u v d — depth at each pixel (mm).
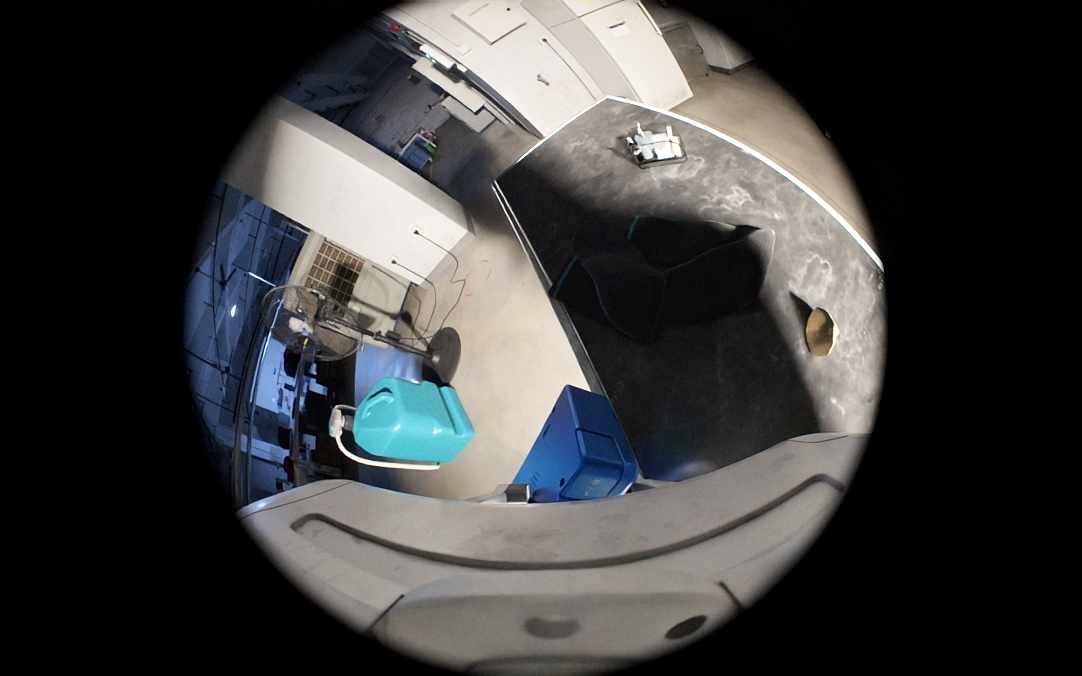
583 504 70
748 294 204
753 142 997
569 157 482
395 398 1397
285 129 923
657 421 245
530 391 1503
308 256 1880
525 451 1386
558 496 93
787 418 157
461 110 3575
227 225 2462
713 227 251
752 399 189
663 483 90
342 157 1407
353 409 1523
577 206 416
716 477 64
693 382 235
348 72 3343
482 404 1694
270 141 905
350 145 1526
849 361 118
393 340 1820
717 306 232
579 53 1312
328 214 1707
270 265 8713
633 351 287
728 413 201
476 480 1514
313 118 1205
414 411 1403
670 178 320
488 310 1960
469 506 73
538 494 113
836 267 143
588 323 335
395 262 2299
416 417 1385
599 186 401
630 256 304
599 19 809
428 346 2291
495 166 2880
